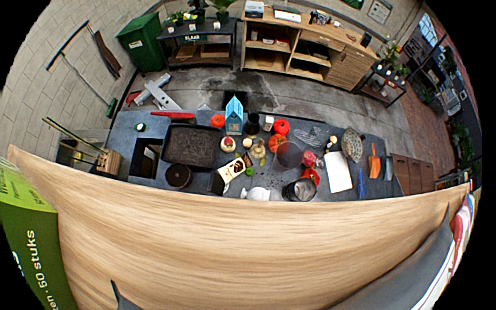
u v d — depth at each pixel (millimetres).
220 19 1486
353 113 2024
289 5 2031
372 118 2027
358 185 805
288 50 1685
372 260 53
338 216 61
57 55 496
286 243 59
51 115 708
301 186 764
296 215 62
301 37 1387
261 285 53
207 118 919
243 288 53
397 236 56
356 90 2048
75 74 895
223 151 865
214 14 2449
